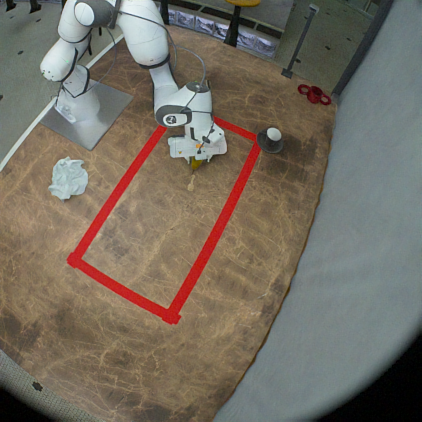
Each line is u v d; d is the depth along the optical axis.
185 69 1.302
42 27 2.734
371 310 0.352
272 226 0.943
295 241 0.917
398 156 0.514
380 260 0.414
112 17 0.569
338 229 0.710
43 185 0.962
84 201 0.947
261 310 0.790
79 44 0.821
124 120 1.130
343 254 0.596
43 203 0.927
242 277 0.849
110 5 0.548
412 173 0.419
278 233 0.931
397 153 0.519
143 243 0.890
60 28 0.694
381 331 0.281
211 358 0.700
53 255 0.836
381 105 0.706
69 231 0.887
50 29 2.702
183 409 0.585
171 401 0.603
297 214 0.970
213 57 1.363
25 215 0.895
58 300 0.758
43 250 0.840
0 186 0.940
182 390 0.630
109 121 1.110
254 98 1.237
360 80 0.984
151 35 0.614
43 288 0.771
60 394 0.560
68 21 0.655
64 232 0.883
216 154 1.076
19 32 2.707
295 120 1.193
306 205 0.989
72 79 0.893
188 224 0.933
